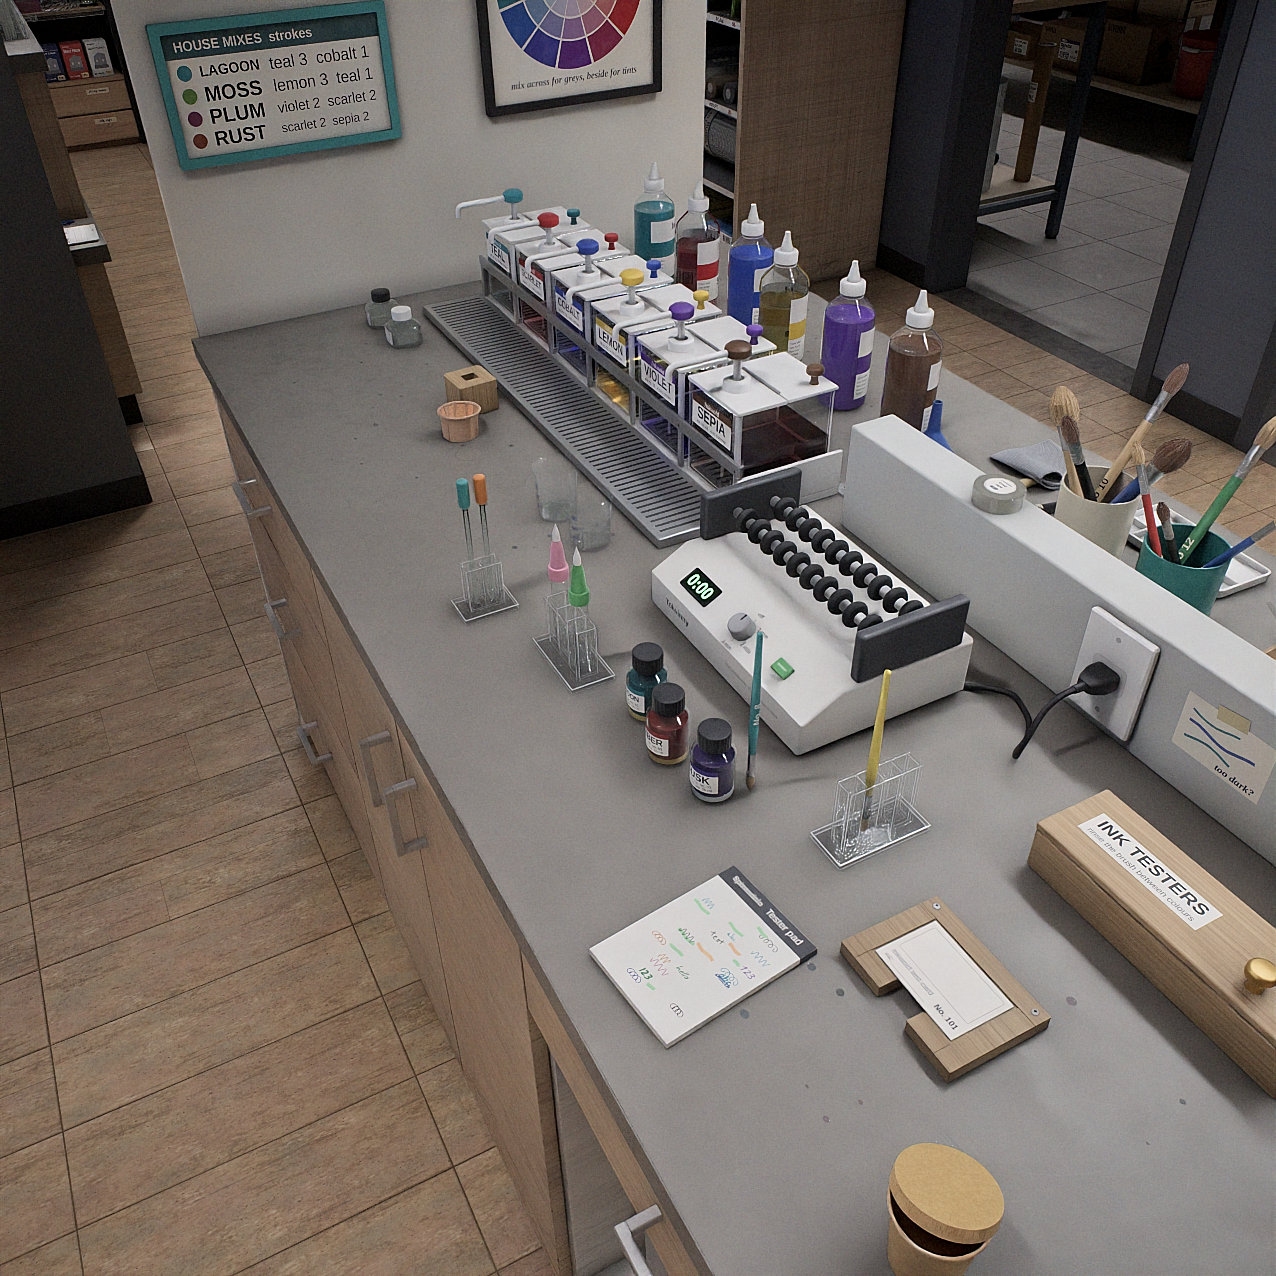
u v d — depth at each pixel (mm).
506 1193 1678
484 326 1870
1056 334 3994
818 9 3811
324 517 1447
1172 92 5667
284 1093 1810
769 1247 740
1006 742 1102
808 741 1077
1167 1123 800
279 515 1667
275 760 2402
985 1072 833
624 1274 1484
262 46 1703
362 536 1410
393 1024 1904
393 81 1808
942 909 931
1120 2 6590
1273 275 3089
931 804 1041
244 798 2317
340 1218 1655
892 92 4118
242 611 2816
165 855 2202
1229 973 834
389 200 1919
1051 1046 848
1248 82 2991
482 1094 1603
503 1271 1593
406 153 1890
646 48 1974
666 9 1960
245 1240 1633
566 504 1459
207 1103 1799
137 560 3002
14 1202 1683
